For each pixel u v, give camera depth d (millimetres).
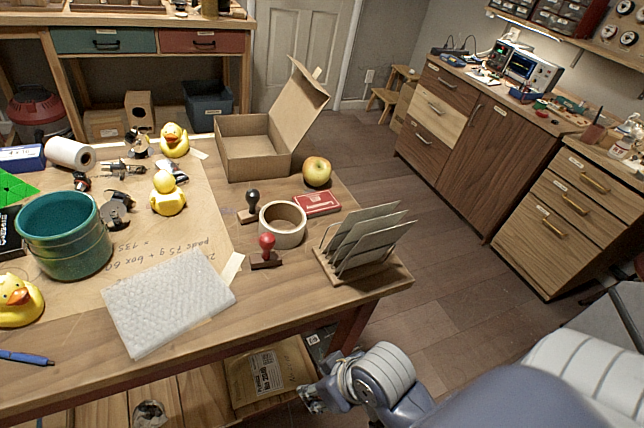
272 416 1182
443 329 1553
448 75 1992
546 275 1656
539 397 134
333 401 481
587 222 1444
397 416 386
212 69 2410
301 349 1086
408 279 636
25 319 454
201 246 619
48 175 694
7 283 429
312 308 559
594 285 1916
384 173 2447
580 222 1471
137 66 2195
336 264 621
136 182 719
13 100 1726
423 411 388
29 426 779
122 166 702
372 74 2981
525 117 1601
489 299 1726
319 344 1380
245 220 667
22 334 454
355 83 2995
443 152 2138
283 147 815
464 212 2069
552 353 225
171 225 645
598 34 1629
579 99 1877
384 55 2915
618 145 1320
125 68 2174
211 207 698
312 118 733
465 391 153
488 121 1806
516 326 1624
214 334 500
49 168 710
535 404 132
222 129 879
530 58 1836
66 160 681
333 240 582
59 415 807
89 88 2164
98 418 857
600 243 1410
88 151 706
